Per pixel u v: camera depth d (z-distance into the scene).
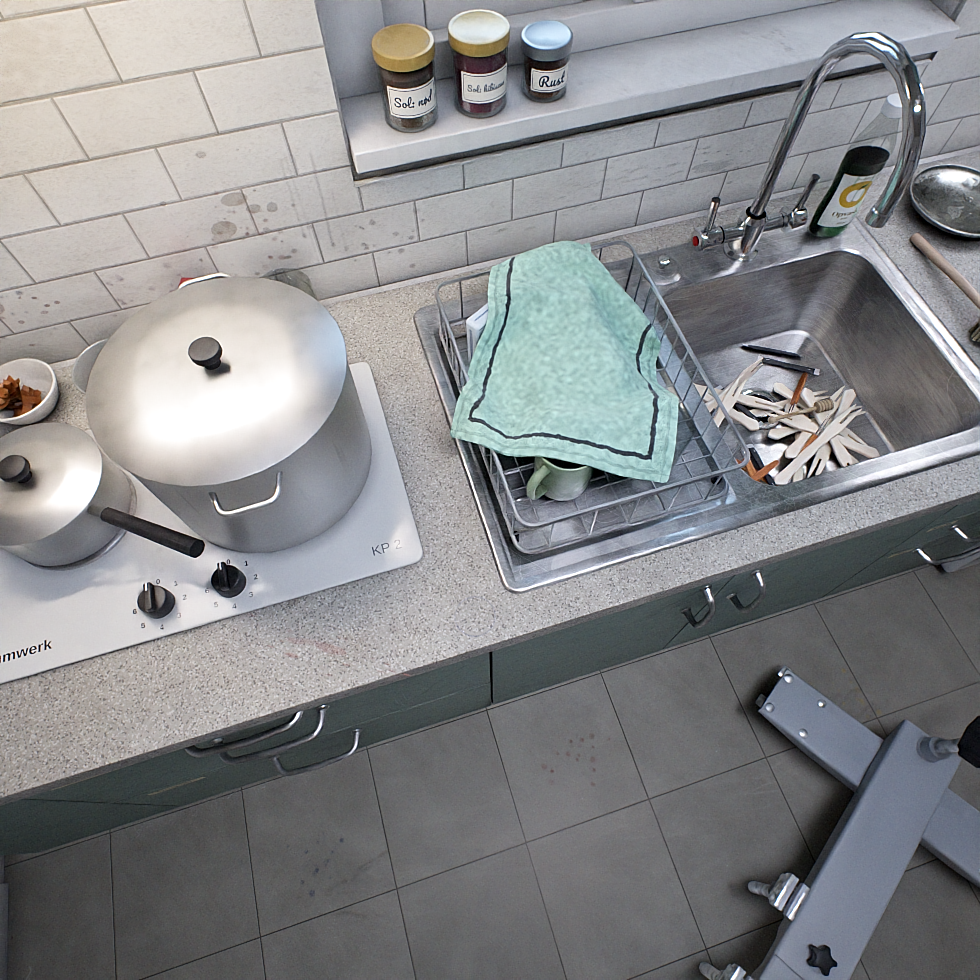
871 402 1.154
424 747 1.591
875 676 1.657
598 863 1.477
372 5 0.797
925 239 1.106
